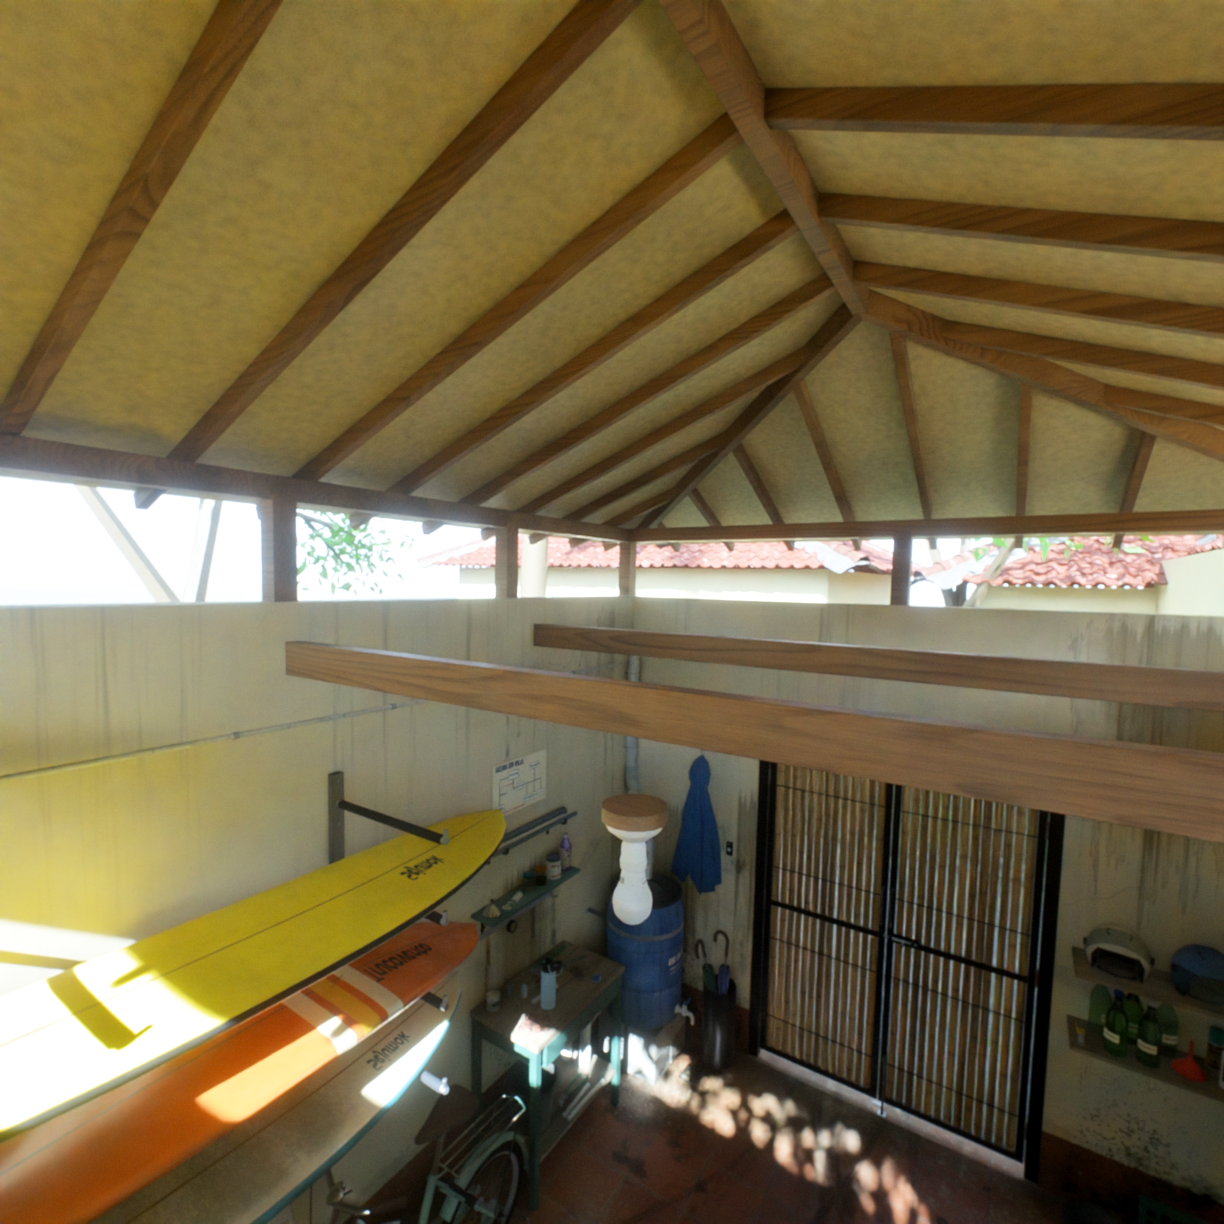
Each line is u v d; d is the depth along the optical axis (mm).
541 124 1295
